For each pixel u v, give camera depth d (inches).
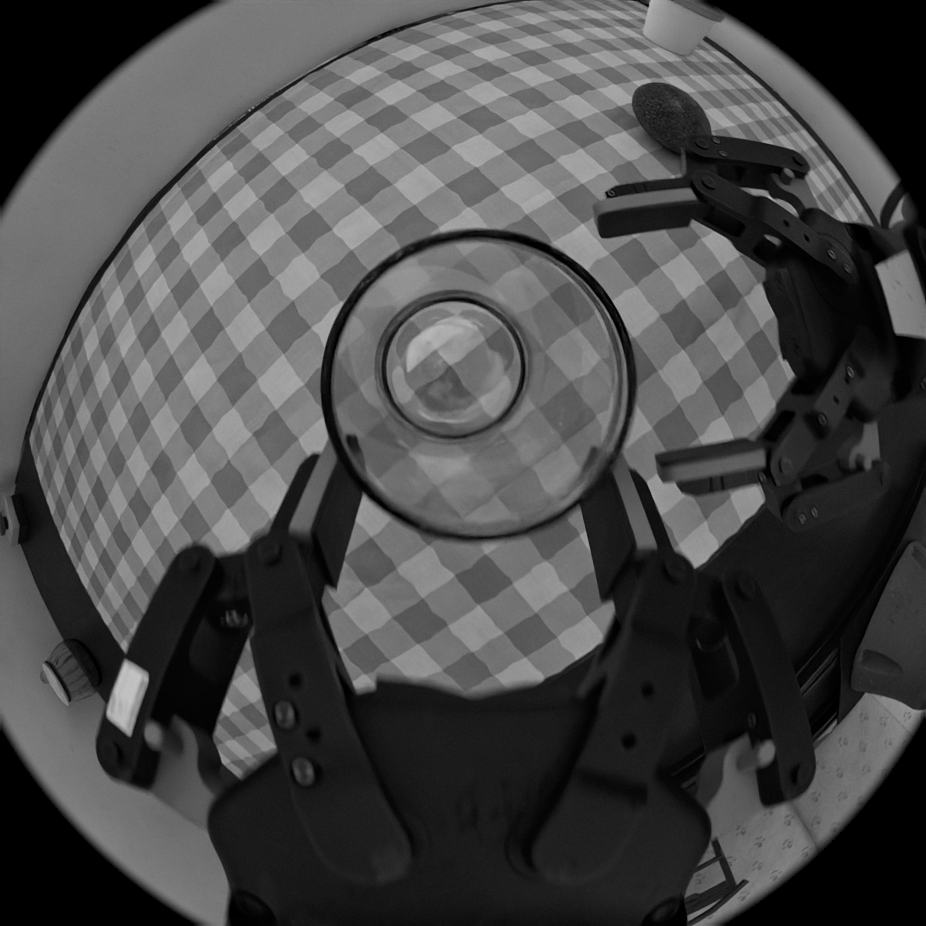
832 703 11.49
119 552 12.94
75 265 9.61
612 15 8.00
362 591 12.27
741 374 10.76
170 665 1.97
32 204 3.68
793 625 11.70
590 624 12.01
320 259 11.09
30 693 8.16
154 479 12.34
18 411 11.27
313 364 11.51
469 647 12.31
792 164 2.54
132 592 13.15
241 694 13.30
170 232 11.12
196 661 2.68
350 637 12.51
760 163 2.84
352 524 4.22
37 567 14.15
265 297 11.32
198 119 8.60
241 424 11.86
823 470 3.98
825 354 3.24
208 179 10.77
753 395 10.81
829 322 3.10
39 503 13.37
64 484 12.89
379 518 11.95
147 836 8.42
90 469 12.59
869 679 8.27
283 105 10.19
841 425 10.59
